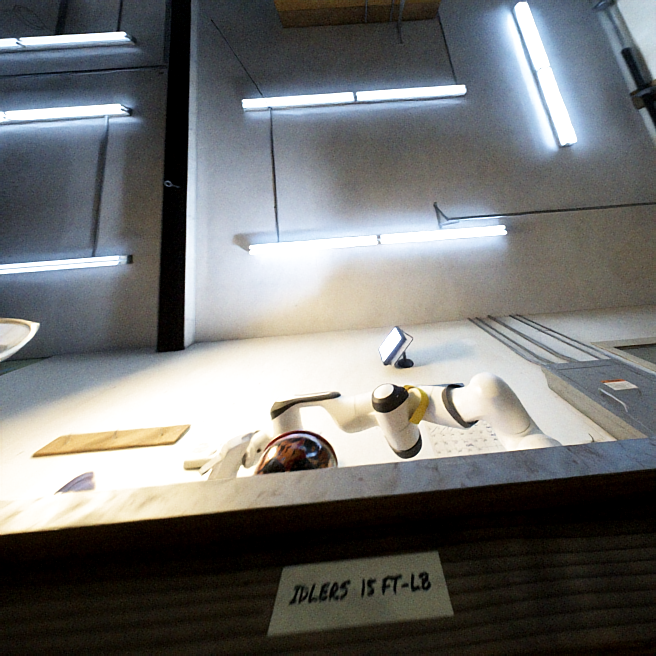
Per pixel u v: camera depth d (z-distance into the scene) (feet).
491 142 7.794
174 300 6.288
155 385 4.460
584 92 8.208
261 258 6.975
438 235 6.976
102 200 7.343
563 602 0.631
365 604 0.654
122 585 0.732
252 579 0.723
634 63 7.746
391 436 2.123
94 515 0.860
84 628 0.652
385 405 2.193
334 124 7.923
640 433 2.320
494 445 2.637
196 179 7.485
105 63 8.423
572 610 0.617
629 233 7.157
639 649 0.558
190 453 2.749
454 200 7.367
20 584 0.753
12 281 6.821
